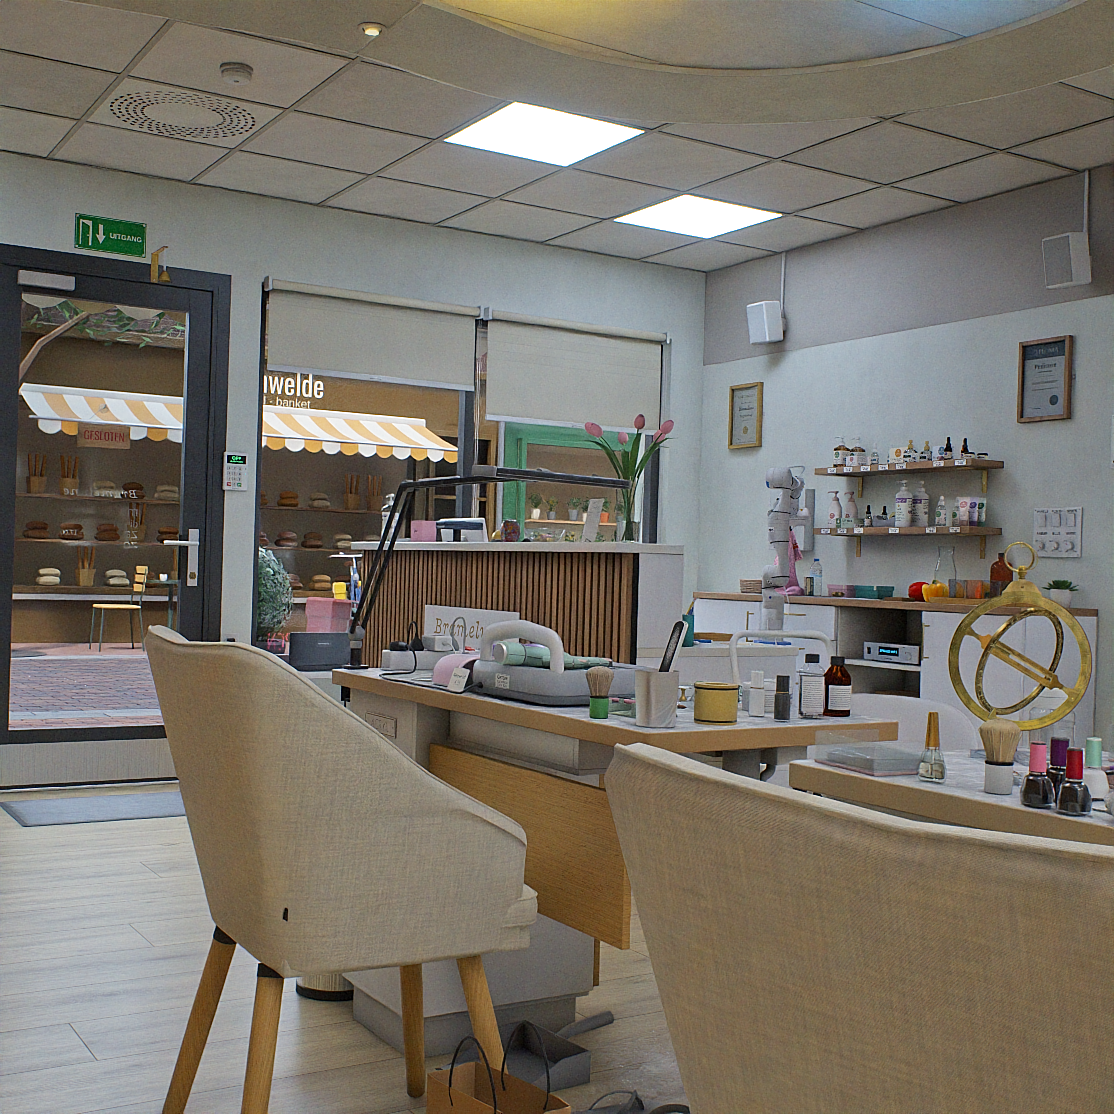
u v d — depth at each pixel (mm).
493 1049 2229
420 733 2740
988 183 5687
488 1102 2030
